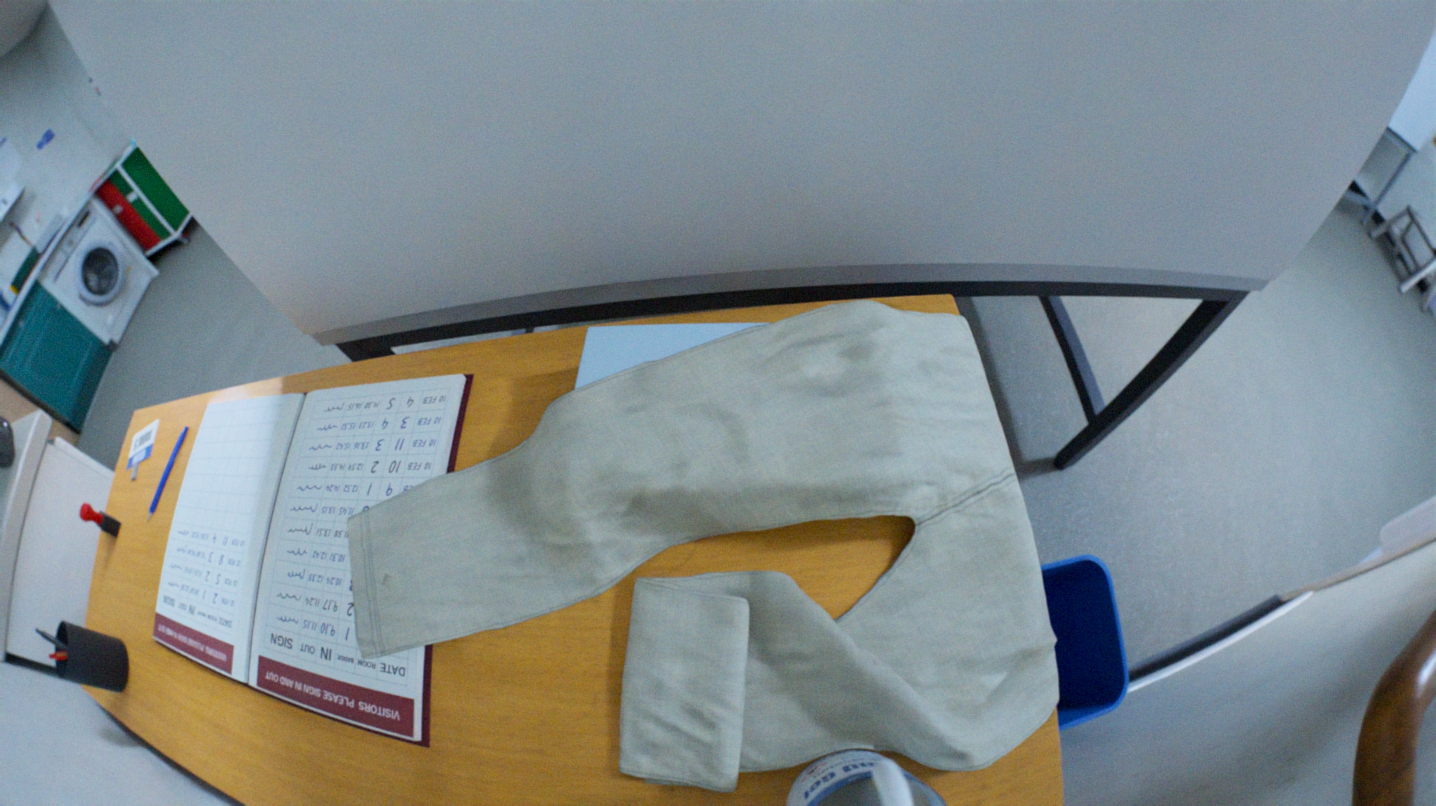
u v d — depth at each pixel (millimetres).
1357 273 1351
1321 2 125
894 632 299
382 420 396
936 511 321
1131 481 1058
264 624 307
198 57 191
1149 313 1299
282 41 214
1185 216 382
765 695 287
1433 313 1153
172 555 339
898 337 353
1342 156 242
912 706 247
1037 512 1057
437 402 399
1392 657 169
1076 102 299
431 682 299
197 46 183
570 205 401
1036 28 252
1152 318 1289
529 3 245
